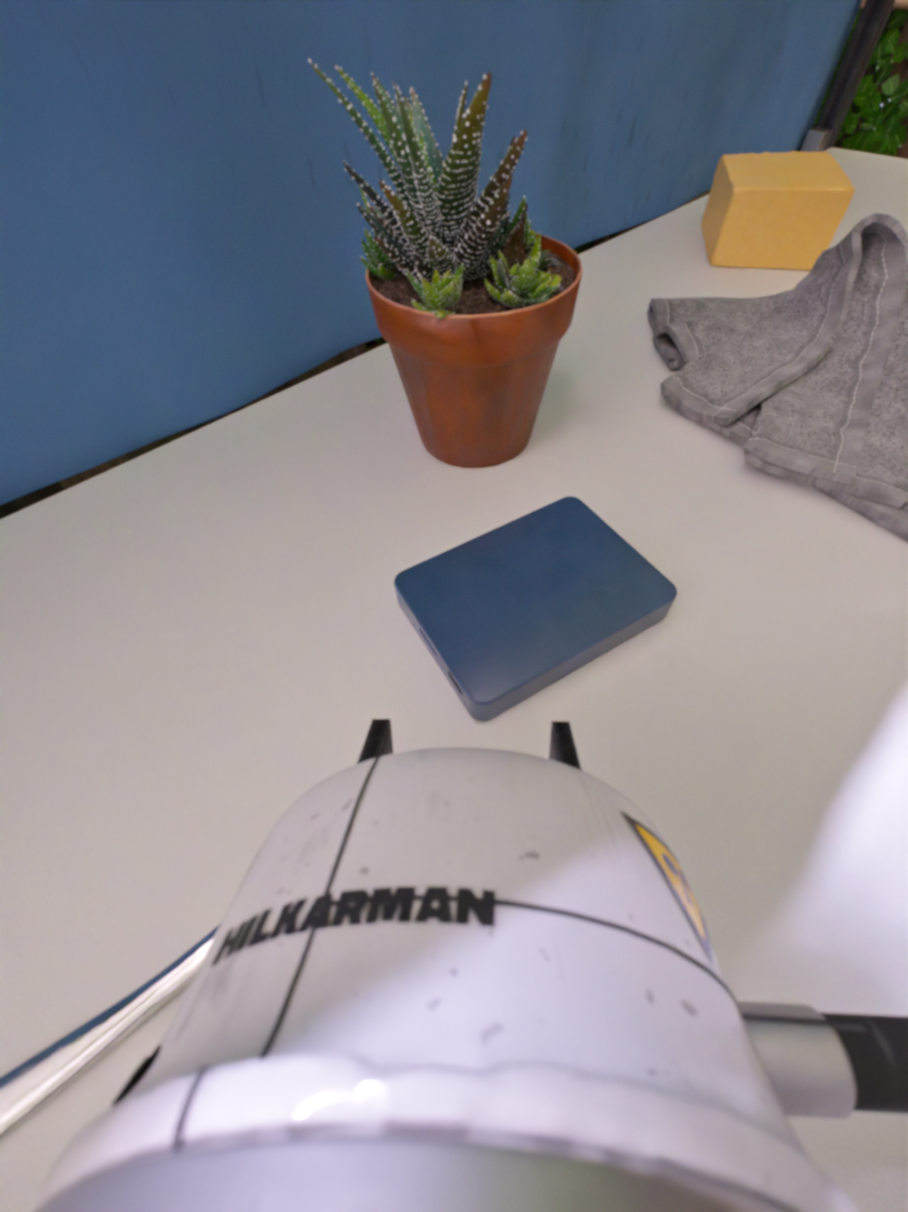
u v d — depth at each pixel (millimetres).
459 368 202
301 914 60
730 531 224
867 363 250
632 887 65
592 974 52
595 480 247
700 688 179
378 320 207
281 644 196
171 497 249
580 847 68
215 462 264
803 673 181
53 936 141
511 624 178
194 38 201
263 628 201
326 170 262
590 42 320
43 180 194
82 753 172
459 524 232
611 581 188
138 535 234
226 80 215
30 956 138
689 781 160
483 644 173
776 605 199
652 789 159
